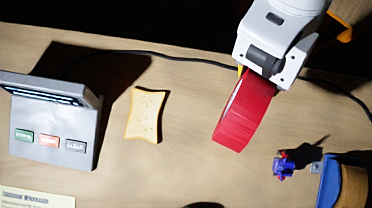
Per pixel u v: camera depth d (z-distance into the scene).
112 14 1.798
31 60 0.925
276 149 0.912
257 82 0.591
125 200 0.909
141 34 1.793
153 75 0.921
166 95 0.919
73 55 0.924
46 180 0.912
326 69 1.780
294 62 0.530
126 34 1.793
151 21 1.795
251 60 0.552
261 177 0.909
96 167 0.913
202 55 0.922
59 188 0.911
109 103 0.919
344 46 1.784
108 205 0.909
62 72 0.923
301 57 0.517
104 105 0.919
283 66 0.547
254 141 0.913
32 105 0.880
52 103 0.877
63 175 0.912
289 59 0.532
